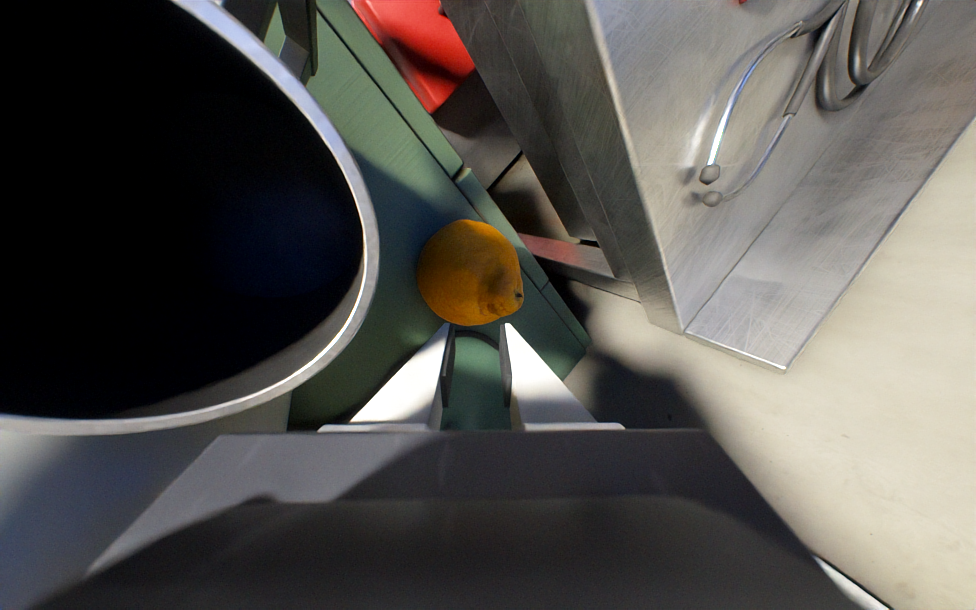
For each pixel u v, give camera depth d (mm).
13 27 51
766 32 175
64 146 84
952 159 240
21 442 61
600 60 127
